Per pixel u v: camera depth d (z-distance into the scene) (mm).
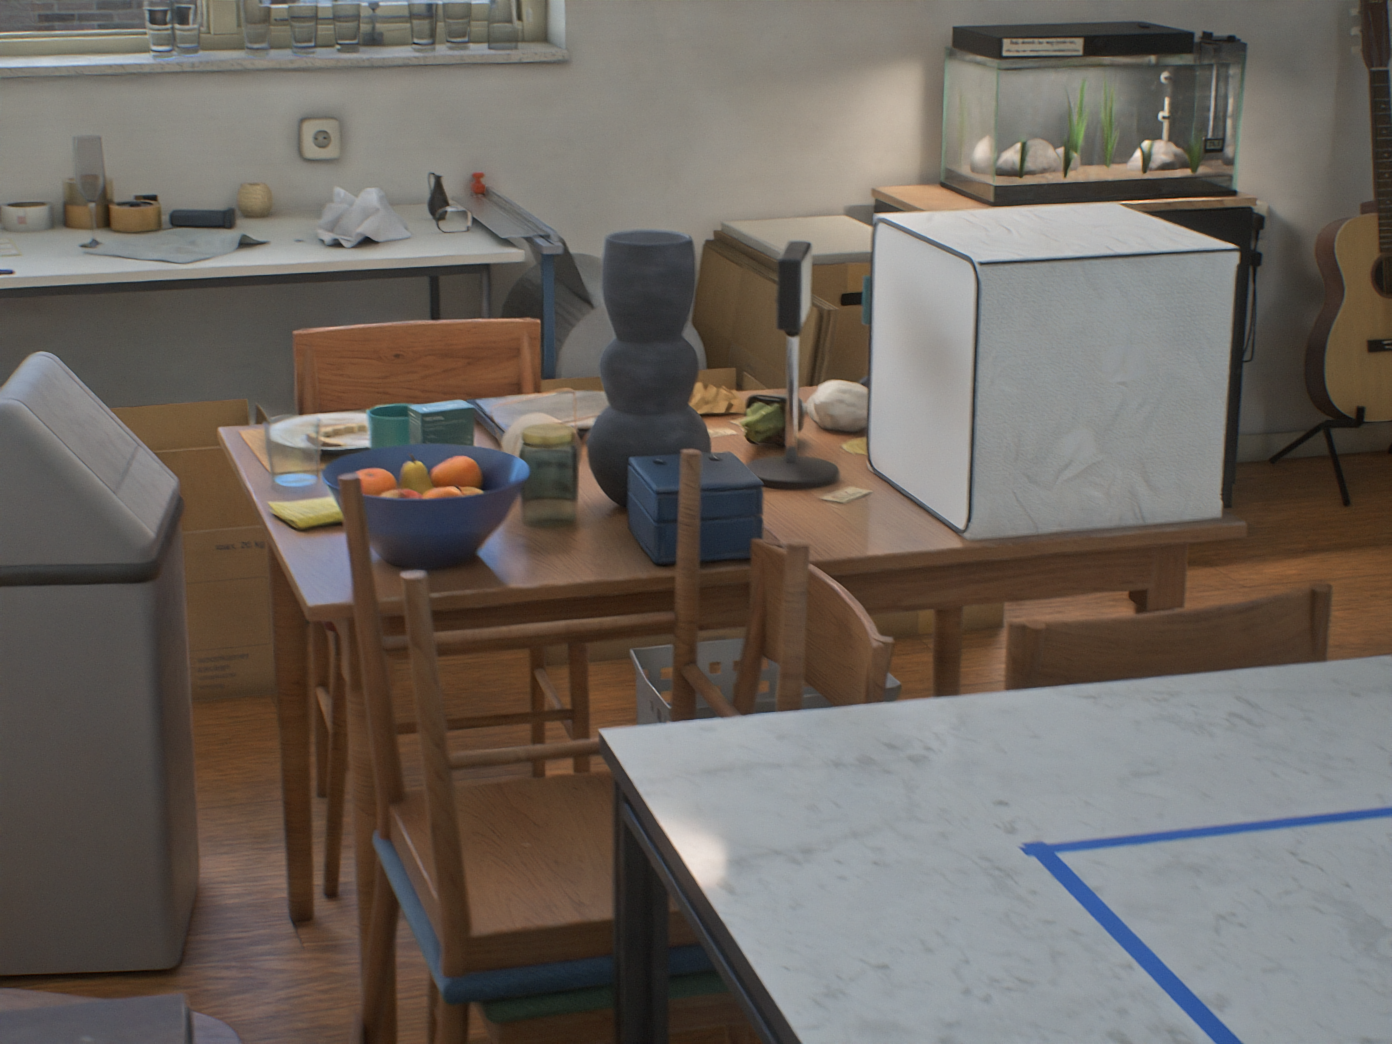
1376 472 6275
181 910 3681
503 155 5596
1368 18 6026
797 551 2557
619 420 3214
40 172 5314
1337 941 2046
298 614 3668
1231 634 2757
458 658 4937
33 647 3469
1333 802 2322
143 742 3522
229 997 3575
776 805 2309
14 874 3562
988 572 3198
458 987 2567
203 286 4880
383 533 2973
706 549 3036
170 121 5363
